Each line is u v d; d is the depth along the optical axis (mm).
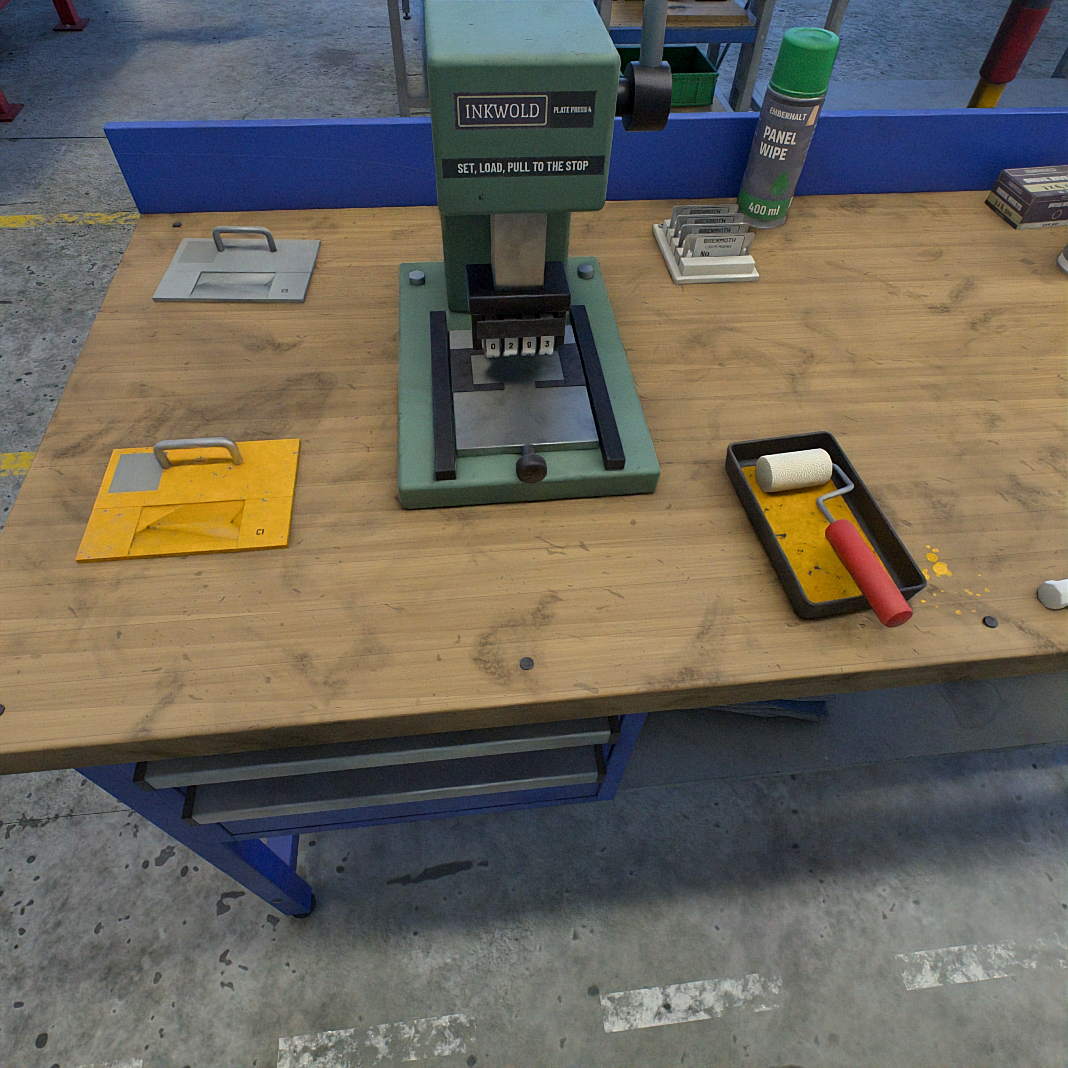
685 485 615
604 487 592
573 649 513
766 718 1226
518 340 593
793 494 604
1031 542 588
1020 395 703
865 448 650
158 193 843
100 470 605
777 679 505
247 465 607
